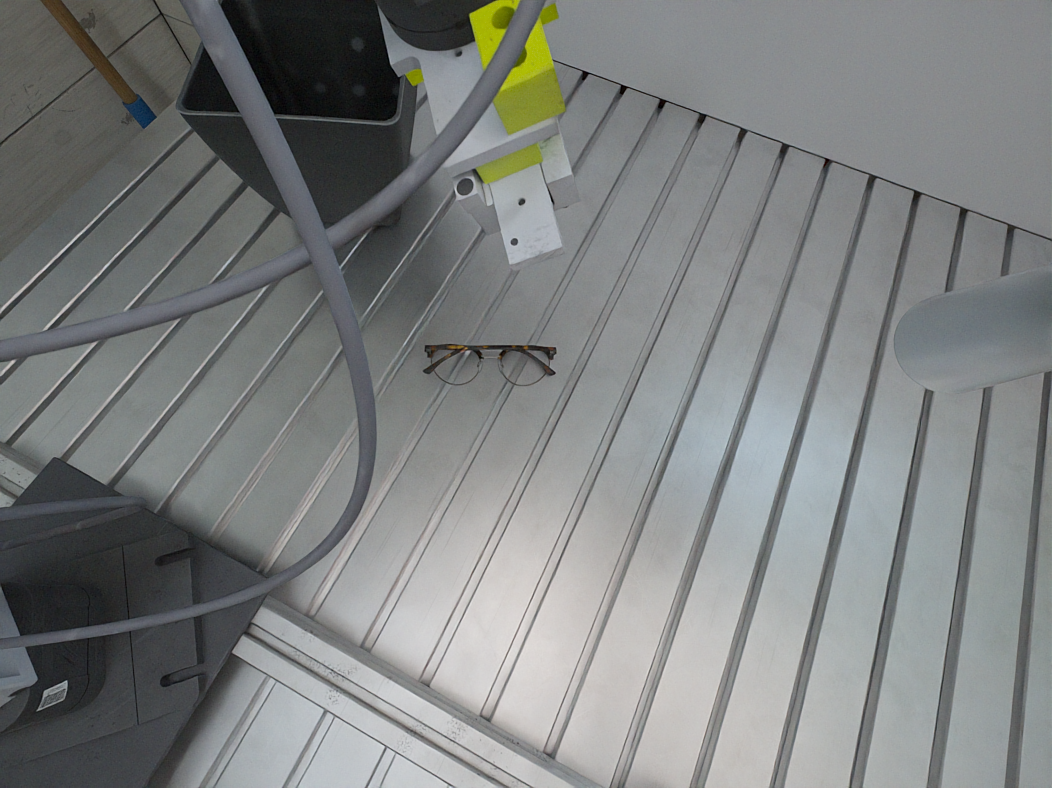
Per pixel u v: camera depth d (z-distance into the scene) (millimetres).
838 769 404
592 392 519
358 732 403
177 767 391
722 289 571
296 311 544
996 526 480
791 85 598
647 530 469
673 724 412
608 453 496
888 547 470
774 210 617
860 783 402
